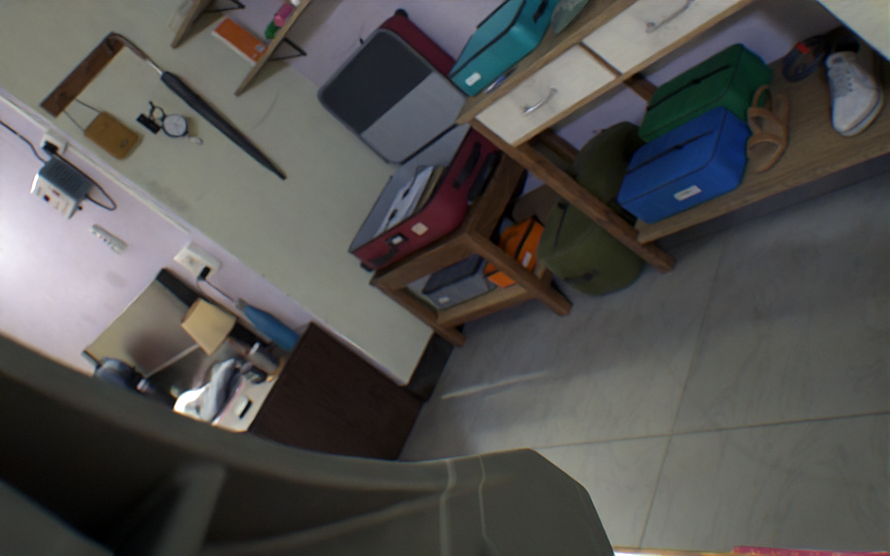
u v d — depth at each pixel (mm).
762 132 2059
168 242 3183
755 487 1570
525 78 1989
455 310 3016
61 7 3103
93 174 3054
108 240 3409
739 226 2158
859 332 1605
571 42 1841
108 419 56
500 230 2936
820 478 1466
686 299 2142
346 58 3199
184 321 3136
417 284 3241
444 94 2855
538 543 105
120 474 60
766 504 1525
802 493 1476
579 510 118
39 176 3036
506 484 111
